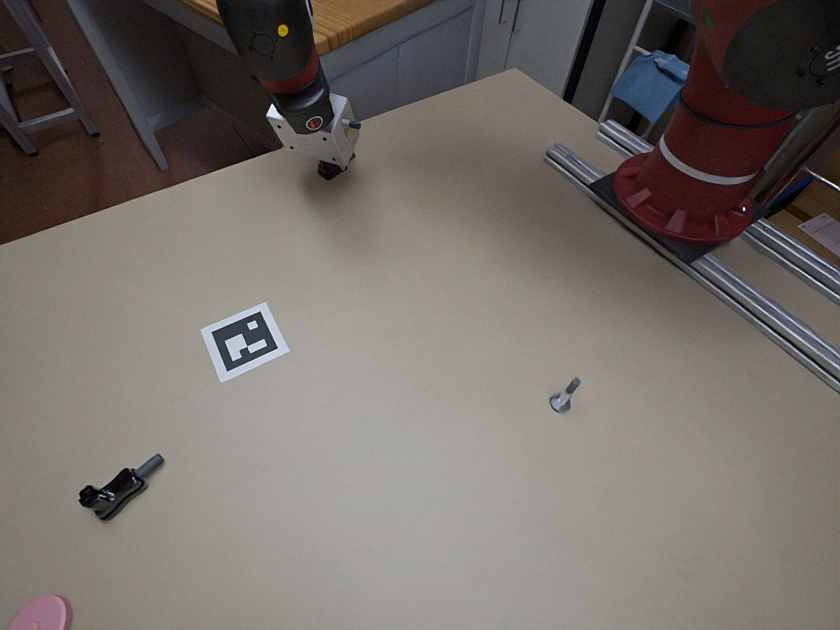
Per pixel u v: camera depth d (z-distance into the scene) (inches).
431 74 44.19
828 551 17.88
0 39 101.82
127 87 65.03
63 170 76.37
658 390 21.77
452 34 43.18
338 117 24.48
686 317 24.30
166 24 64.50
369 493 18.75
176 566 17.09
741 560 17.63
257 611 16.33
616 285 25.47
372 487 18.89
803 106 14.34
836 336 23.81
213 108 73.89
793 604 16.83
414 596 16.70
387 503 18.54
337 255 26.30
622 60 58.66
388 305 24.31
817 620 16.56
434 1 38.51
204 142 81.68
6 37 102.41
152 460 18.76
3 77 88.67
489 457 19.73
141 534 17.69
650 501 18.82
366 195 29.35
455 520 18.23
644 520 18.39
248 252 26.28
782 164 63.97
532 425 20.61
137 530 17.76
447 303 24.48
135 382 21.40
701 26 16.39
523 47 62.97
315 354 22.48
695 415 21.07
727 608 16.71
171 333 23.00
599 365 22.48
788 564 17.59
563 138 33.44
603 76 64.41
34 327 23.02
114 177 75.63
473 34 45.38
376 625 16.17
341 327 23.44
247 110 66.75
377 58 37.41
